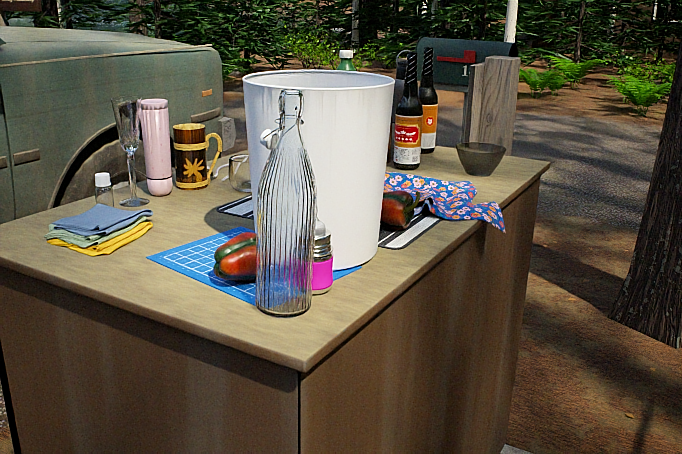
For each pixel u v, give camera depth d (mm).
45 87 2833
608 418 2455
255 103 1028
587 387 2654
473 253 1447
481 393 1757
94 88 3057
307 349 861
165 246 1196
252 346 874
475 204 1460
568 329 3123
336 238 1071
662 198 2968
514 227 1724
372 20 18153
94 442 1182
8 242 1199
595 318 3234
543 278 3689
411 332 1203
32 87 2778
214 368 955
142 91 3314
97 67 3055
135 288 1025
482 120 2130
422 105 1874
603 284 3624
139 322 1015
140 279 1058
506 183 1645
